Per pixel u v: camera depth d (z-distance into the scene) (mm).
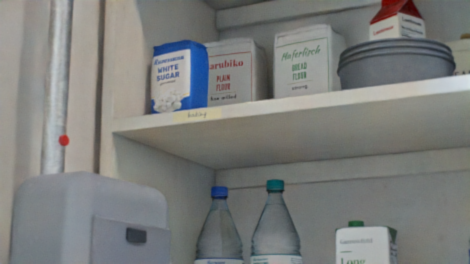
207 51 1719
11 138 1320
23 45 1366
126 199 1168
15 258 1139
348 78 1360
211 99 1683
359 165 1660
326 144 1566
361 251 1489
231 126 1436
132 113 1541
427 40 1326
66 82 1286
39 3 1411
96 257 1102
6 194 1298
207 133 1484
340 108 1326
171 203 1628
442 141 1542
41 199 1133
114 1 1532
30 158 1354
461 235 1573
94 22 1541
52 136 1260
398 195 1637
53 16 1301
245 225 1759
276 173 1730
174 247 1622
